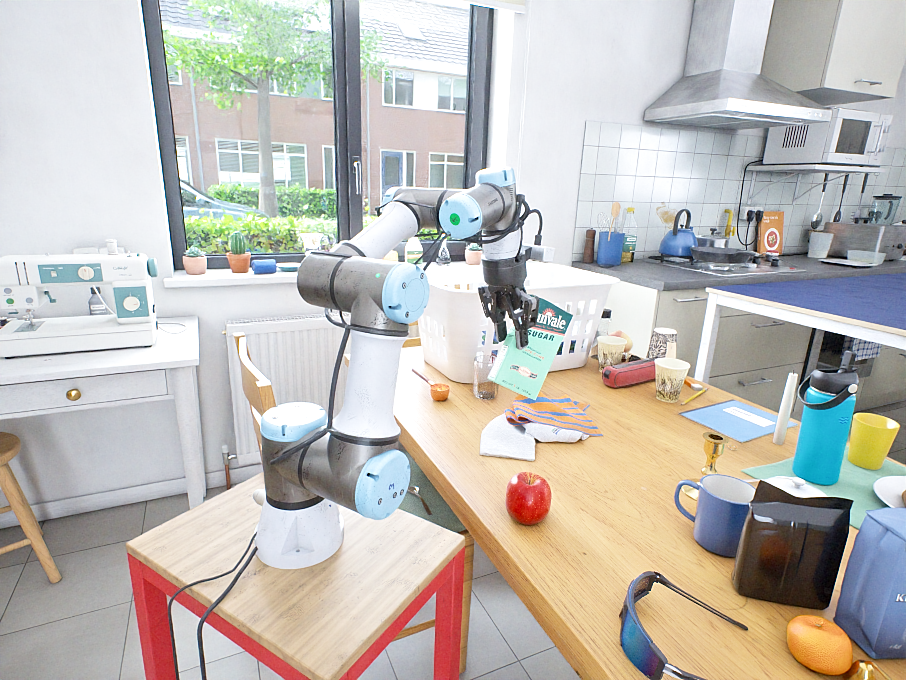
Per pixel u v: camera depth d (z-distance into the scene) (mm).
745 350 2592
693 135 2843
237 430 2150
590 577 748
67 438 1988
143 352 1615
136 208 1883
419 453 1107
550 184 2564
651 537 838
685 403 1362
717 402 1385
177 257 2133
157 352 1619
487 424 1210
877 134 2853
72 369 1459
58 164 1762
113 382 1536
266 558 745
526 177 2499
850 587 656
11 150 1705
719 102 2291
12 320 1631
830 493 979
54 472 2000
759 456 1109
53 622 1573
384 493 660
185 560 751
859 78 2741
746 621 683
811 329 2771
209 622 700
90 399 1524
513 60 2319
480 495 933
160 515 2067
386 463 652
